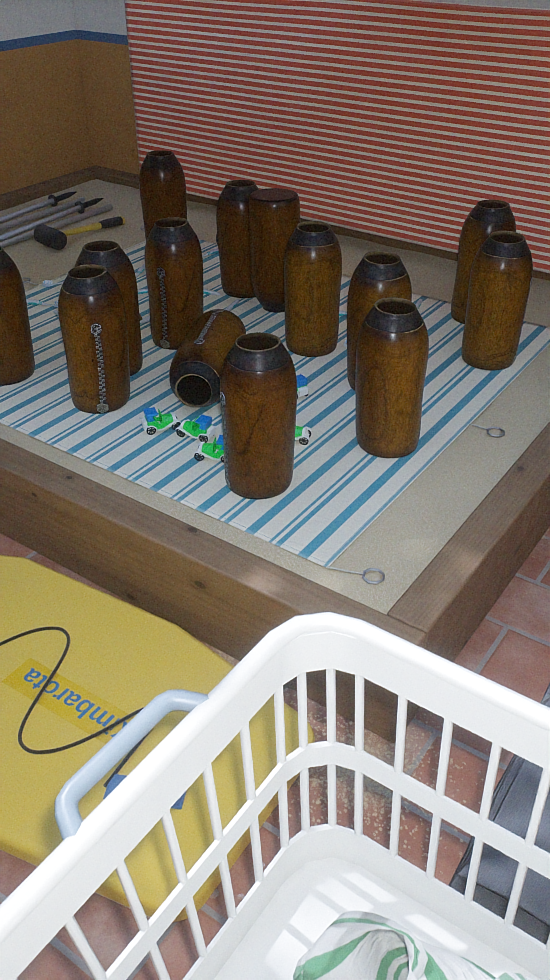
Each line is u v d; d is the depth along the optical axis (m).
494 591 1.512
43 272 2.455
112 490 1.528
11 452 1.630
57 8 2.955
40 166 3.115
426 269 2.481
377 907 0.783
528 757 0.654
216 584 1.368
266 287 2.158
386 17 2.215
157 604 1.500
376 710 1.282
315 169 2.549
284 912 0.779
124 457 1.659
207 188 2.818
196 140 2.751
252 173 2.687
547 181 2.176
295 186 2.617
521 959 0.737
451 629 1.348
